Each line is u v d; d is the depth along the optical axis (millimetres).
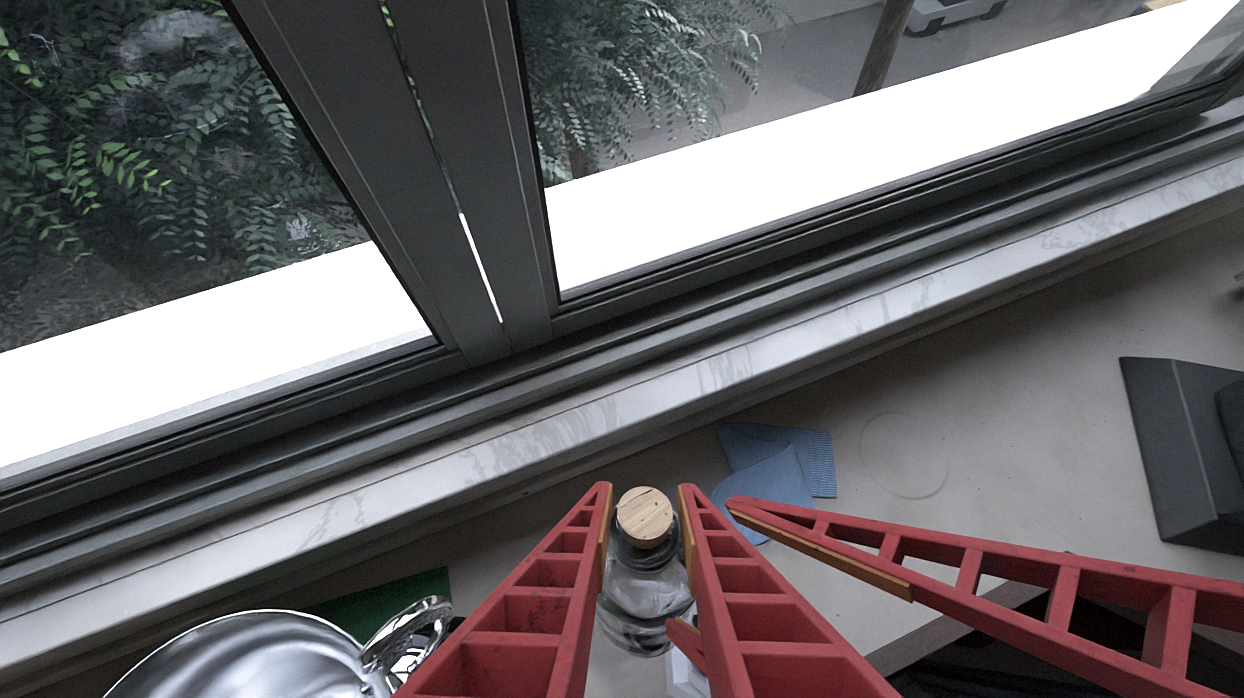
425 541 523
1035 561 106
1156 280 667
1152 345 626
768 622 97
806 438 570
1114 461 563
